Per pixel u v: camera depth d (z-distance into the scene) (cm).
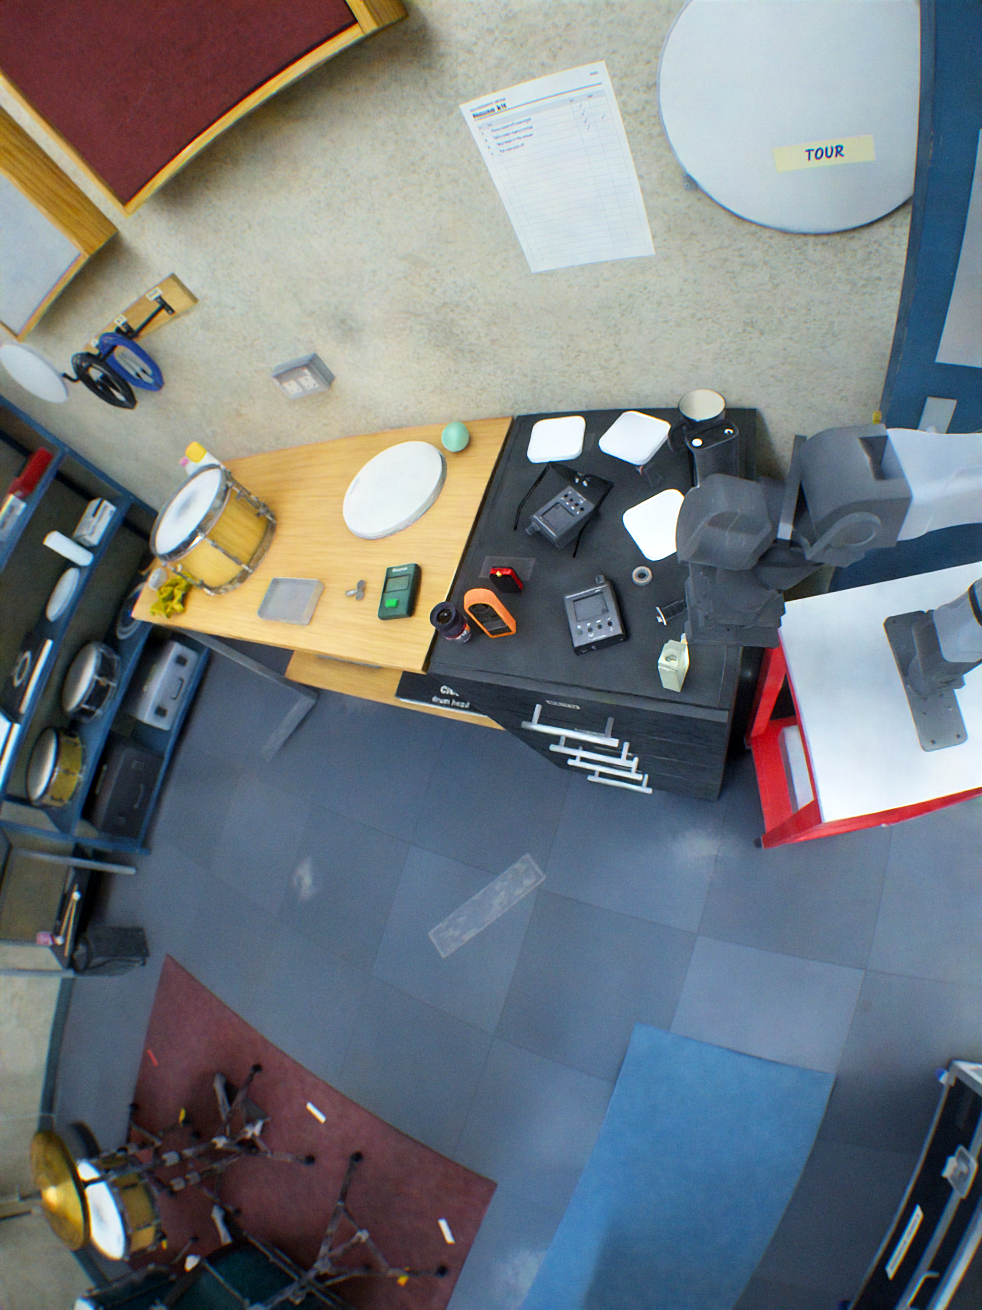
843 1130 90.0
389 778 188.9
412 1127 133.0
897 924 107.7
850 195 43.0
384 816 183.5
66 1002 211.9
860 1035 99.9
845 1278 67.4
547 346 88.3
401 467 110.5
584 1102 120.3
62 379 128.1
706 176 48.7
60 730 201.9
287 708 223.8
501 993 143.2
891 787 55.6
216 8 30.6
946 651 45.1
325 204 67.5
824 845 124.7
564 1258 98.2
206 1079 165.1
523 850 159.4
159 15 30.1
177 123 46.3
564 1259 98.0
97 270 84.7
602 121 47.0
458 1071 136.9
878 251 49.2
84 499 215.4
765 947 120.7
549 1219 106.3
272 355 107.2
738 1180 94.2
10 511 158.8
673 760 99.5
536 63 41.4
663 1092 113.6
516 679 81.8
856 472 27.8
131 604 224.3
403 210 67.0
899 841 115.9
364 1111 139.9
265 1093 154.3
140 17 29.8
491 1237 108.2
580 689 76.9
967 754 52.3
